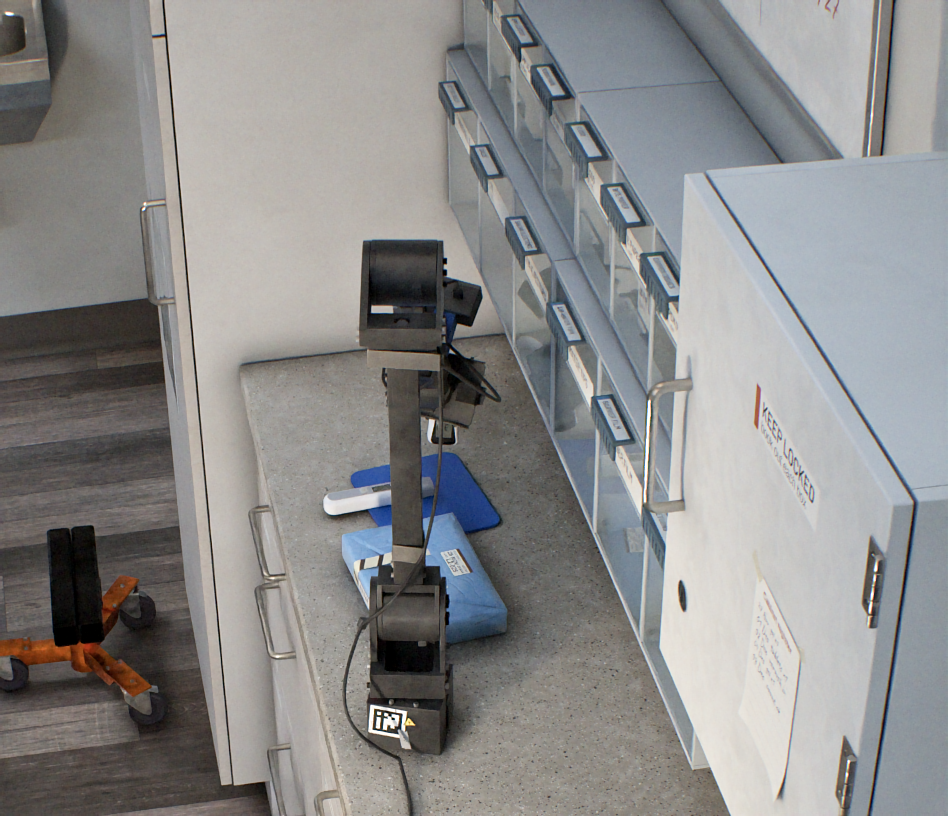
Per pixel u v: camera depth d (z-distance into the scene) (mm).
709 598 1829
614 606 2751
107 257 4919
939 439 1420
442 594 2488
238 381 3256
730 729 1815
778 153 2239
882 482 1388
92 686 4117
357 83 2986
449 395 2839
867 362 1496
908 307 1550
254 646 3563
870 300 1560
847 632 1488
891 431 1430
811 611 1561
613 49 2461
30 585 4366
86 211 4841
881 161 1728
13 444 4756
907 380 1476
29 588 4359
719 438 1735
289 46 2938
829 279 1585
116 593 4172
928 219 1651
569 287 2454
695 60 2430
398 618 2493
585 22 2523
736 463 1698
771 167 1725
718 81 2388
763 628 1683
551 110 2420
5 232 4844
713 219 1665
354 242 3139
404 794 2511
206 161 3029
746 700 1754
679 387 1790
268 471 3017
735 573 1742
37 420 4824
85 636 3911
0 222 4827
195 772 3920
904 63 1857
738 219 1660
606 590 2777
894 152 1917
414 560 2453
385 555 2786
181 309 3170
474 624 2698
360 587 2774
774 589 1644
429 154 3067
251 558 3456
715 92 2363
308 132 3022
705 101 2347
